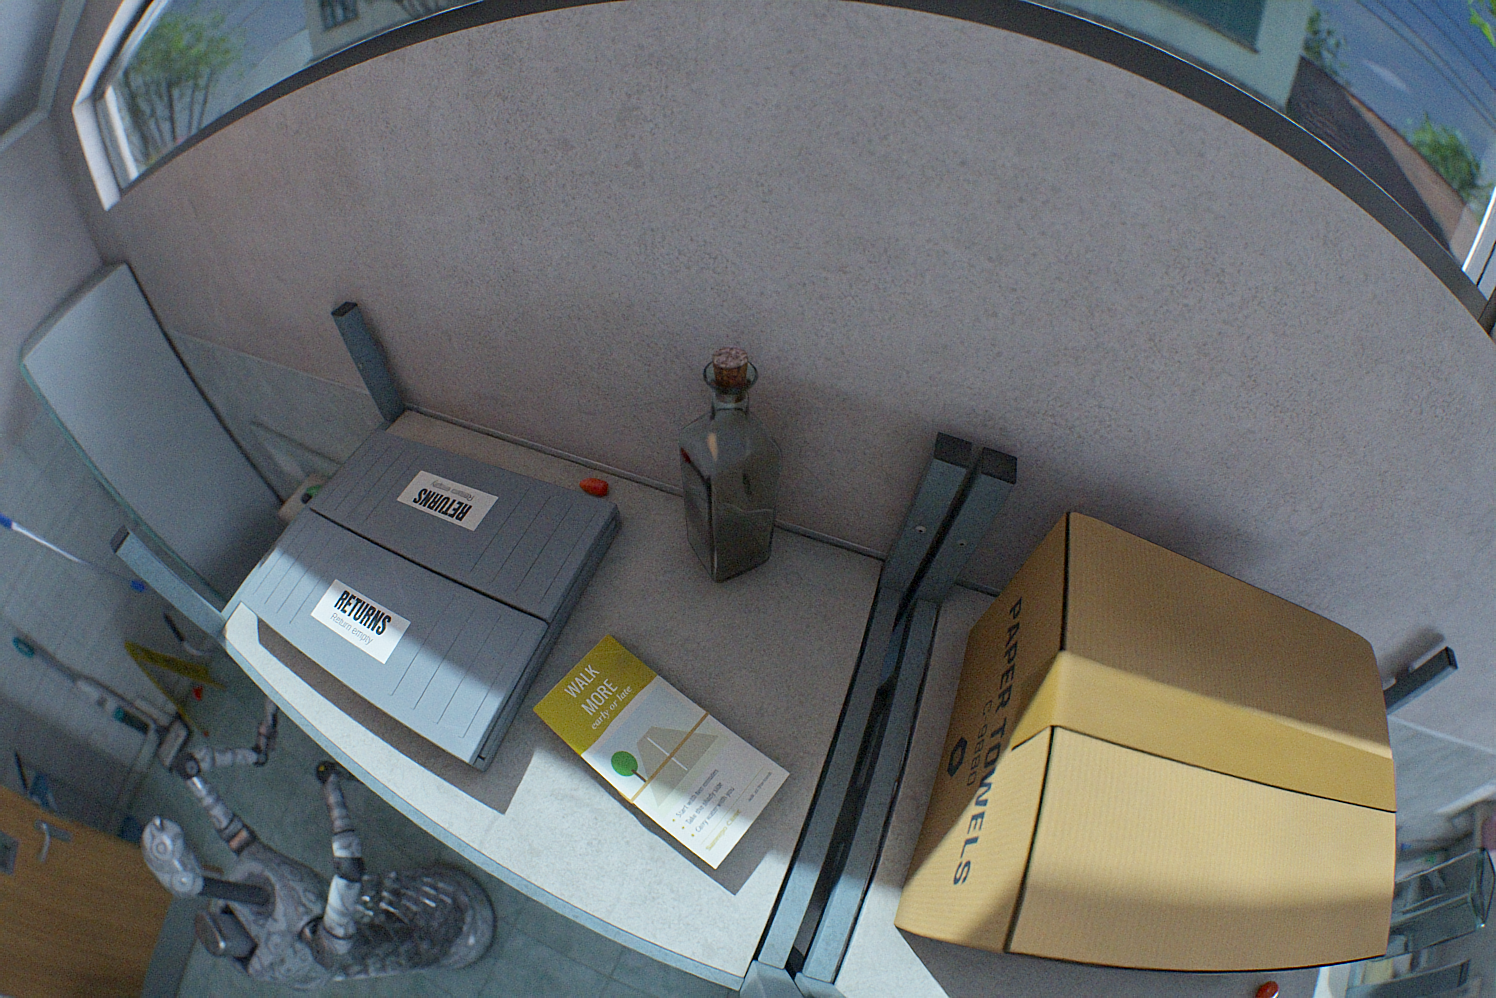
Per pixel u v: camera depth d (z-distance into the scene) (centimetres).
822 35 23.4
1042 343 33.4
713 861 36.1
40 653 86.0
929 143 26.5
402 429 68.3
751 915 35.3
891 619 52.7
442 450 60.4
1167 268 25.2
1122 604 30.1
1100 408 34.8
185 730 164.2
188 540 132.3
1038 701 28.2
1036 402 37.0
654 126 31.3
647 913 35.0
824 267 35.8
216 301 74.0
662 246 39.0
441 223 43.6
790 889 36.8
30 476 82.3
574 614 51.8
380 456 59.6
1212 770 22.4
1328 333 21.1
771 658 49.6
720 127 30.1
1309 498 29.7
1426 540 23.4
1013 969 31.0
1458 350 13.5
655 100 29.7
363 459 59.4
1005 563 51.5
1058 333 32.2
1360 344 19.8
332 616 45.5
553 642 49.2
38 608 89.4
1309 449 27.2
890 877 37.1
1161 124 19.2
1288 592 37.0
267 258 57.1
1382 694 23.2
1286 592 37.1
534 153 35.3
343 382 75.8
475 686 42.6
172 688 169.8
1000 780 29.1
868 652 50.4
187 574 177.4
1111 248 26.3
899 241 32.2
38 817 45.7
